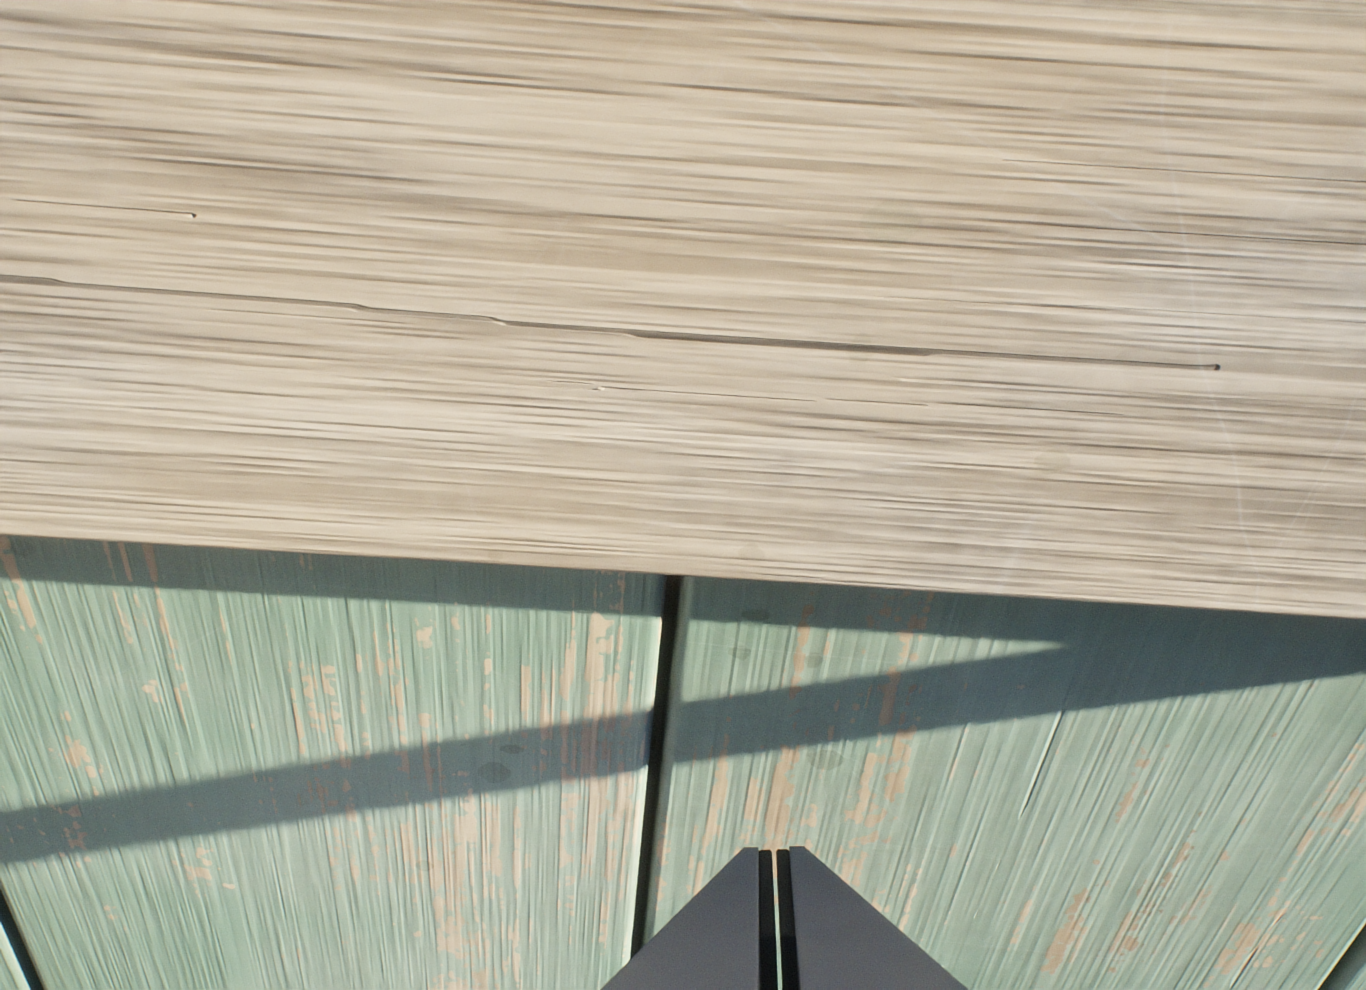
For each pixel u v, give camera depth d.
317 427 0.168
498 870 0.269
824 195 0.146
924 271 0.152
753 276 0.153
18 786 0.254
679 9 0.133
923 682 0.231
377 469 0.173
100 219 0.150
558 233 0.150
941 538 0.178
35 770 0.251
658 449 0.169
